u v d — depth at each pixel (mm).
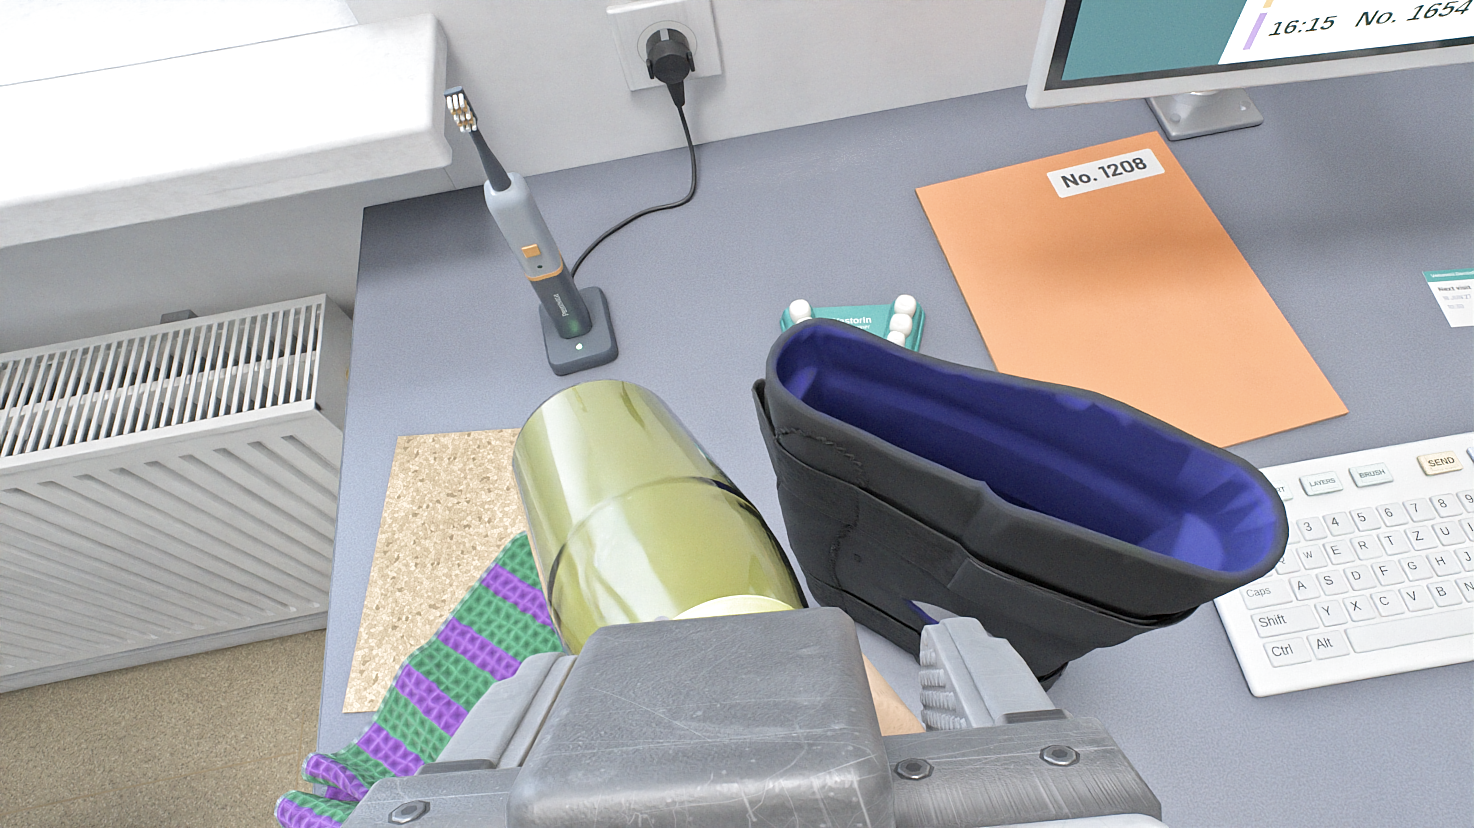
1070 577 312
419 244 792
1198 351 669
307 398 840
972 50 793
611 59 731
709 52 732
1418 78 806
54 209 601
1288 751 529
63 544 934
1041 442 348
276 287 898
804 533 445
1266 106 802
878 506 357
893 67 794
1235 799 518
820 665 85
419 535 642
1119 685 555
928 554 369
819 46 759
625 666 89
